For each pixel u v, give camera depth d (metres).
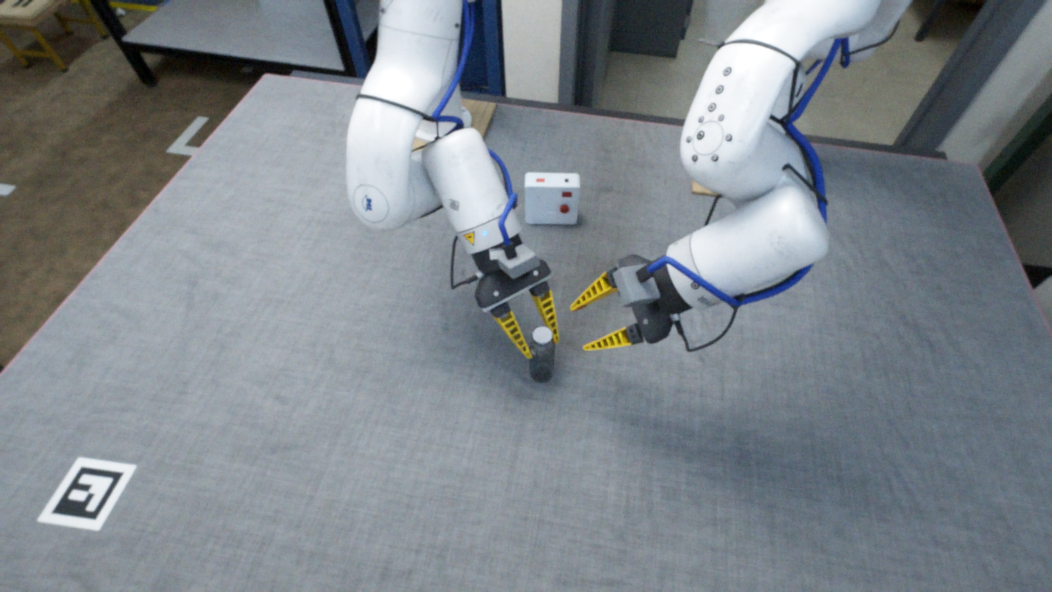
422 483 0.659
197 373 0.740
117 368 0.742
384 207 0.579
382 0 0.540
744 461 0.683
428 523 0.632
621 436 0.699
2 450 0.672
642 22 2.586
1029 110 1.397
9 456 0.668
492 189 0.610
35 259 1.859
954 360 0.777
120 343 0.766
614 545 0.622
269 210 0.926
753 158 0.445
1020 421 0.723
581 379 0.747
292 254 0.869
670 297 0.538
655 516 0.641
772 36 0.429
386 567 0.603
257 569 0.599
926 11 3.041
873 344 0.790
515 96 1.627
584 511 0.643
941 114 1.445
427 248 0.882
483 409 0.718
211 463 0.668
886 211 0.955
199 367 0.746
